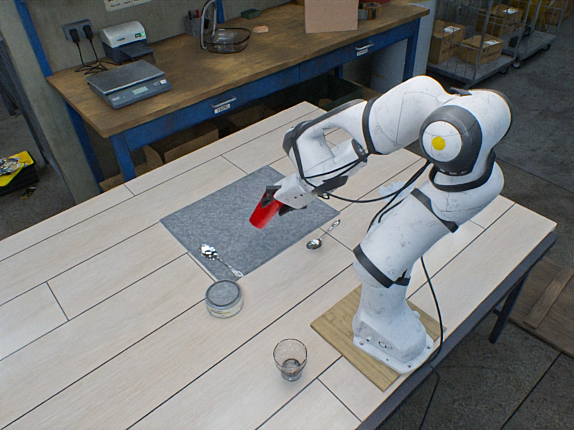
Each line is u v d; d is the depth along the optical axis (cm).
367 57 389.1
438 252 144.5
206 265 144.2
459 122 69.0
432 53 389.5
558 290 213.1
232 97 217.3
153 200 172.0
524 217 155.2
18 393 113.1
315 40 246.3
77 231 160.2
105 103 198.8
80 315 131.5
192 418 106.6
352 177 177.5
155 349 121.6
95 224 162.7
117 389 113.0
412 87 79.2
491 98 75.6
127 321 129.2
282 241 151.1
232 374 115.0
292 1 306.1
